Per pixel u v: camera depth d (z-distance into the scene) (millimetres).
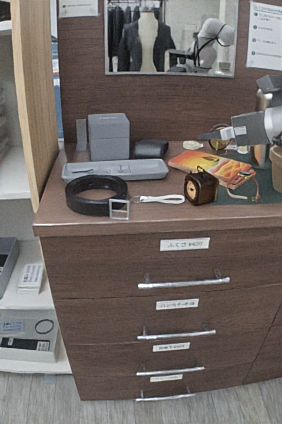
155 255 698
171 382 1008
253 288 785
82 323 800
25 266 1047
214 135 634
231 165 836
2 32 640
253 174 824
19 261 1125
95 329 817
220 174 782
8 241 1138
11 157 943
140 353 892
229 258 722
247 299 806
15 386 1142
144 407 1093
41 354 1138
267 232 692
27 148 682
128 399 1124
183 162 846
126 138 879
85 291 739
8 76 914
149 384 1002
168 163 853
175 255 702
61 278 713
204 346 903
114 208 658
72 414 1056
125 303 770
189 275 738
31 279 993
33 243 1222
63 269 699
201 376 1005
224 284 766
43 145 812
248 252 718
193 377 1003
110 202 621
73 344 849
